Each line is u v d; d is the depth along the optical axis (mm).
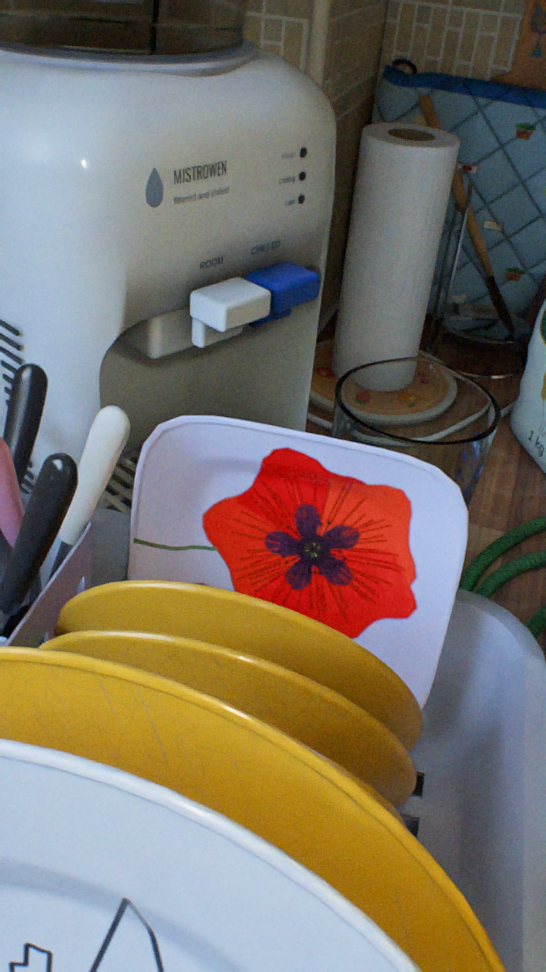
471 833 413
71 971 216
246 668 300
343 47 752
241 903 182
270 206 477
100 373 579
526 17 826
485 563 618
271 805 205
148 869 186
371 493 427
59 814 185
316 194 505
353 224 752
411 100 855
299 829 206
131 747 209
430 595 433
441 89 845
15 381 416
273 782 201
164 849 181
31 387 415
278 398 637
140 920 202
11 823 190
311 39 683
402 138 739
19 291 433
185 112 420
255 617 324
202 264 458
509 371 896
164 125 410
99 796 178
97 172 396
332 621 466
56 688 205
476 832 405
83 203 401
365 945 175
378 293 761
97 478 410
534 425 751
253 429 417
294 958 184
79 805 181
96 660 198
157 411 640
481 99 837
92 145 392
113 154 396
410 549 433
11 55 417
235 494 449
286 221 492
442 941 204
